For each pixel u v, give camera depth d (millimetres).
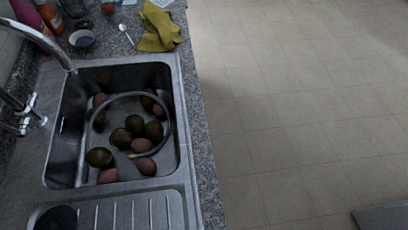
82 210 533
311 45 2221
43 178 565
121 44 842
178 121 668
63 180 657
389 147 1640
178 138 640
